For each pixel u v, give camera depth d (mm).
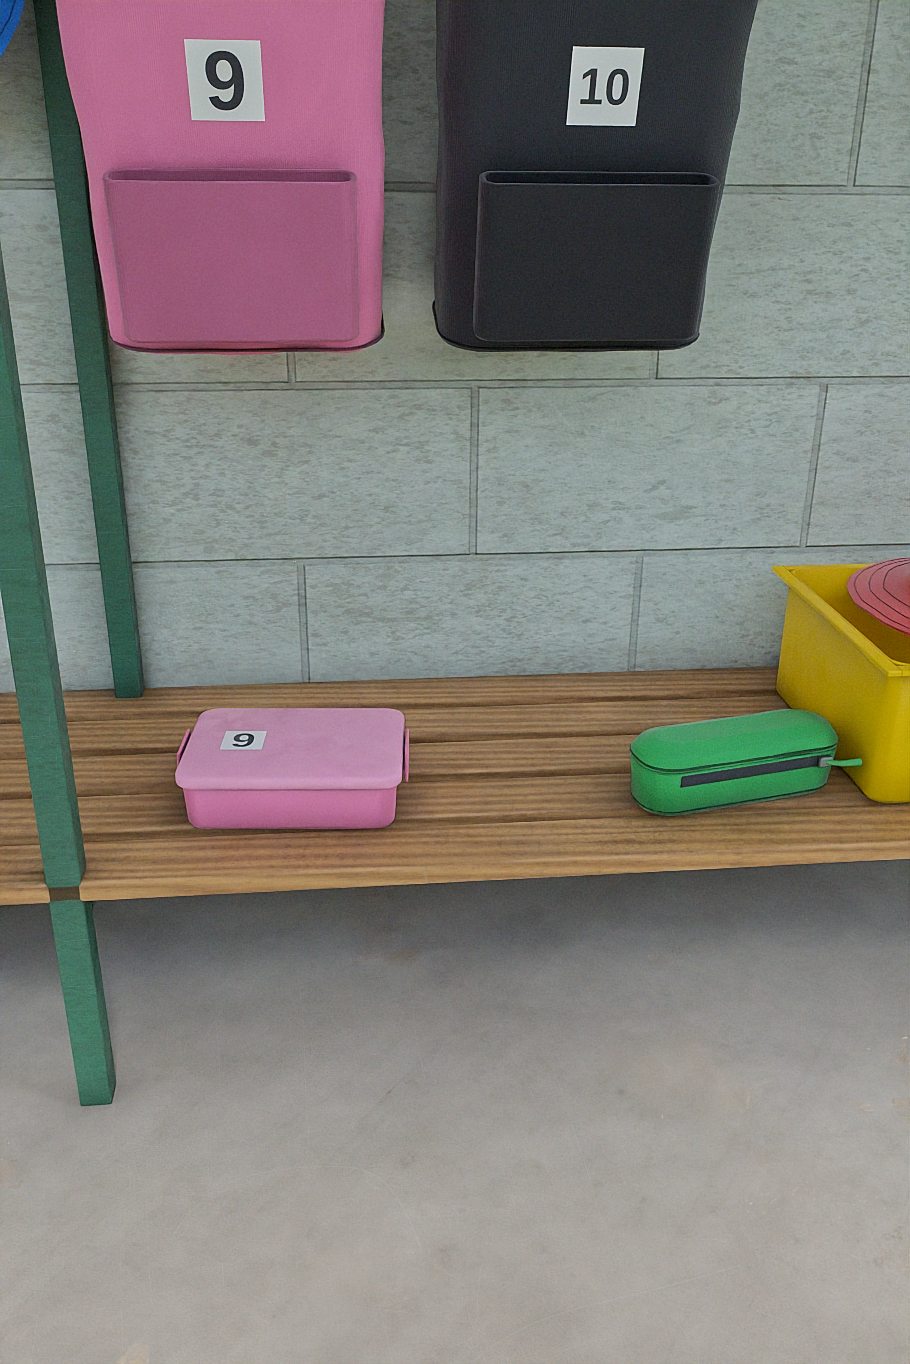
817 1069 1188
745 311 1313
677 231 1046
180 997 1281
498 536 1388
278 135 1004
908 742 1144
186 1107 1133
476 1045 1216
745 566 1436
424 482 1353
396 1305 940
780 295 1310
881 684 1139
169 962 1336
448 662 1446
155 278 1026
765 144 1245
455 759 1252
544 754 1265
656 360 1325
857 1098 1152
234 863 1065
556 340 1099
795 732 1161
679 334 1105
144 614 1381
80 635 1383
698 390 1343
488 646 1443
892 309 1329
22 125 1166
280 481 1335
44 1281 957
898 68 1229
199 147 1004
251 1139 1097
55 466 1302
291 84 980
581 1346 909
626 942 1378
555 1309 938
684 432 1361
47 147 1176
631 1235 1003
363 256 1083
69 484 1312
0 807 1152
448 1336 916
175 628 1392
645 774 1134
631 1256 984
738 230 1277
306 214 1005
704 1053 1208
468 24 977
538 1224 1013
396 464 1341
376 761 1117
